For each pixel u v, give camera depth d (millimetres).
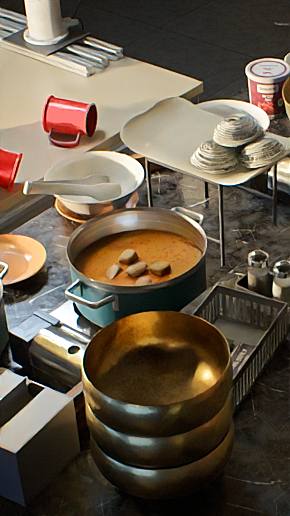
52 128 2807
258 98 2794
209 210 2499
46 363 2001
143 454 1416
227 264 2336
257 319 1797
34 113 2936
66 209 2475
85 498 1527
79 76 3104
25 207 2689
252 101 2818
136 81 3079
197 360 1534
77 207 2394
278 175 2482
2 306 2081
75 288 1965
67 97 3006
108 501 1523
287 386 1705
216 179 2197
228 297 1881
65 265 2335
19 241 2367
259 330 1807
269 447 1603
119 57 3179
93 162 2526
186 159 2264
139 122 2344
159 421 1380
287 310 1765
